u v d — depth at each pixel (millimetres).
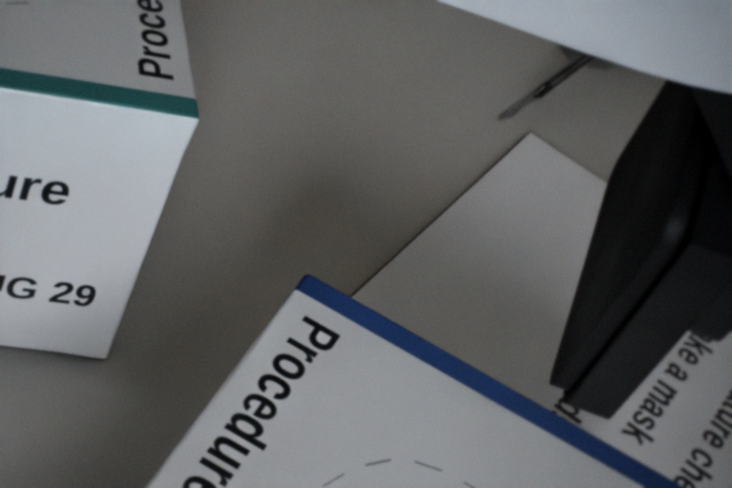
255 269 469
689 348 502
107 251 396
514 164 544
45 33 374
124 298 408
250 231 480
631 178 163
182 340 439
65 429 404
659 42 105
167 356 433
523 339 480
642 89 613
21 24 374
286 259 476
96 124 366
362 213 503
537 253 512
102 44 378
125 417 413
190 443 297
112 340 419
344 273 480
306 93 540
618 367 155
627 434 464
